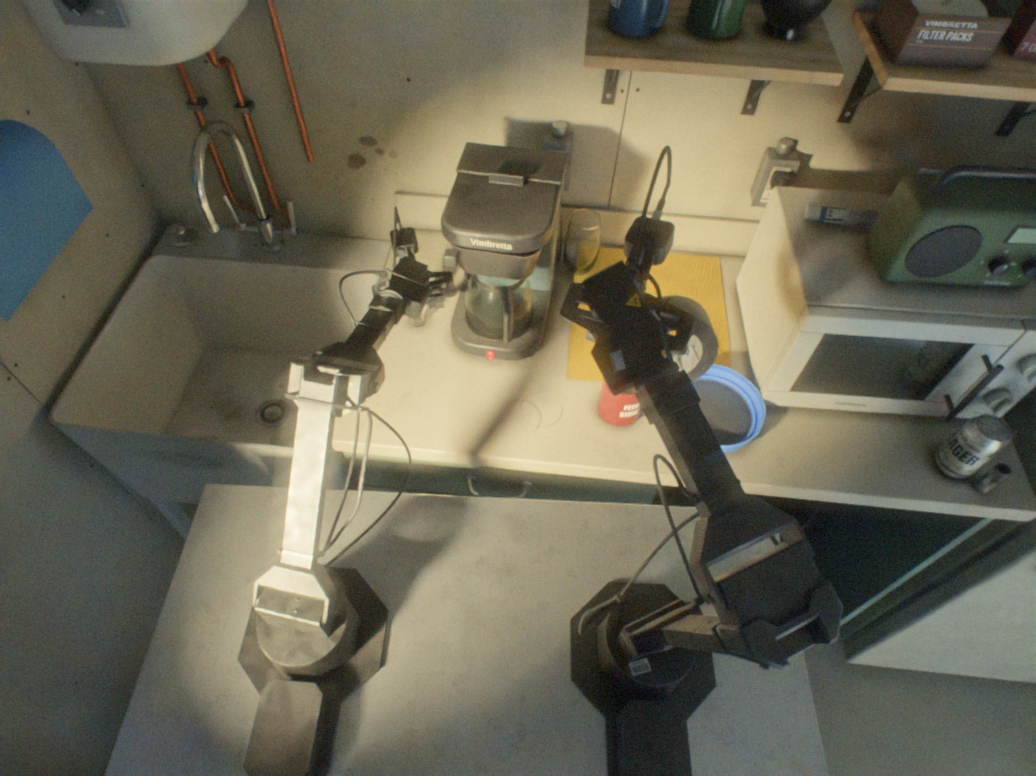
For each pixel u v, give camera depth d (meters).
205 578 0.995
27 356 1.202
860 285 1.036
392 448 1.152
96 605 1.469
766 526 0.562
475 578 1.000
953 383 1.101
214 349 1.741
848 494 1.105
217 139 1.373
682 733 0.827
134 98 1.315
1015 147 1.188
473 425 1.177
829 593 0.546
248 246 1.525
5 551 1.193
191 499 1.478
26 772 1.294
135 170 1.458
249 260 1.497
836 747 1.684
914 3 0.911
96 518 1.442
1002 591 1.282
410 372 1.246
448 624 0.958
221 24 1.015
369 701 0.895
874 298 1.020
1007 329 0.989
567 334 1.307
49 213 1.040
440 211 1.443
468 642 0.944
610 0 0.953
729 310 1.351
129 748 0.857
